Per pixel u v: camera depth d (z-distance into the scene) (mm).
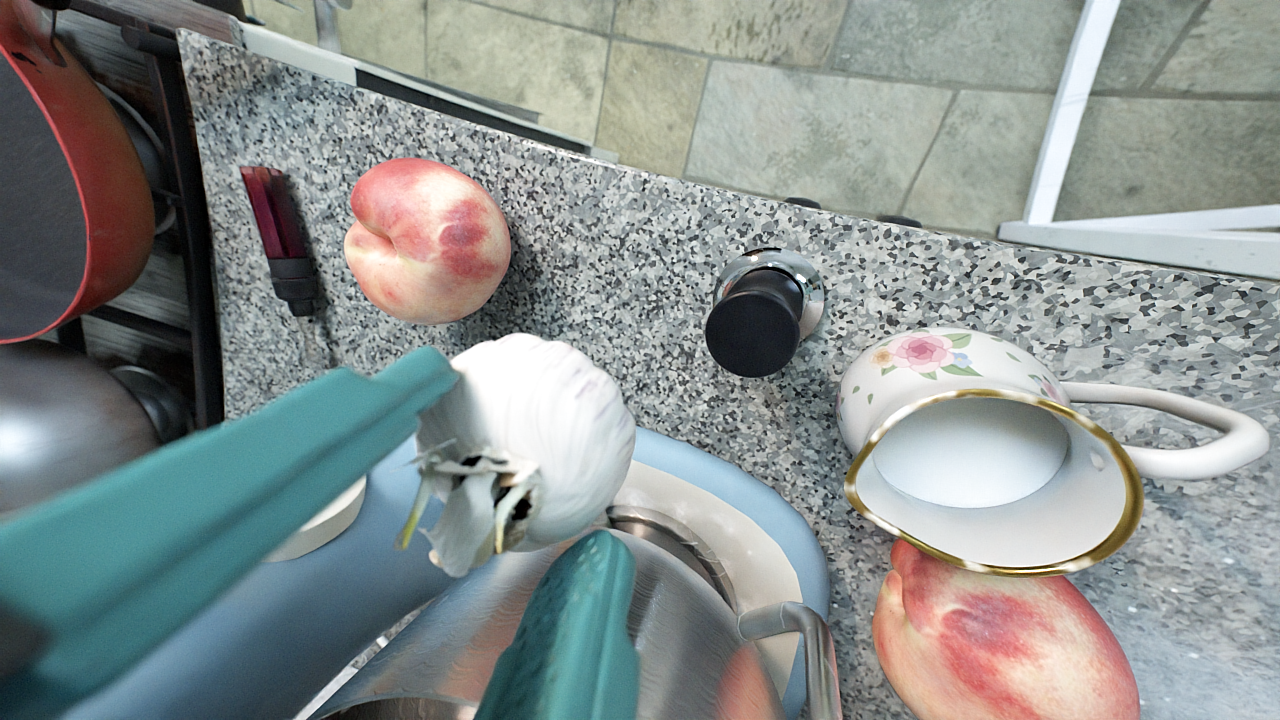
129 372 538
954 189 1013
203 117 383
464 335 368
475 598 207
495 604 198
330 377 85
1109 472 182
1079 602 238
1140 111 925
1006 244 253
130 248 397
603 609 104
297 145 366
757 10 1039
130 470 60
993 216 1007
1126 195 954
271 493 69
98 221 368
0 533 52
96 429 454
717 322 209
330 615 279
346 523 282
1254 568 261
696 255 297
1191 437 253
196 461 64
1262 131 901
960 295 261
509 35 1208
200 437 67
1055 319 254
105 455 457
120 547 56
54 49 350
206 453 66
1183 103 912
